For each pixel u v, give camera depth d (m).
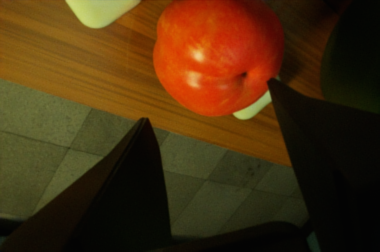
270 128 0.409
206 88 0.246
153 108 0.333
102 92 0.305
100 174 0.103
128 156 0.113
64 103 1.205
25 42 0.260
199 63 0.239
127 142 0.120
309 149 0.084
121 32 0.285
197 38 0.236
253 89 0.256
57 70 0.280
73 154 1.318
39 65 0.273
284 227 0.058
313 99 0.100
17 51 0.261
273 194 1.948
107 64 0.294
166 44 0.252
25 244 0.079
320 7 0.350
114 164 0.107
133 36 0.291
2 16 0.245
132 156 0.116
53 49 0.271
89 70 0.291
